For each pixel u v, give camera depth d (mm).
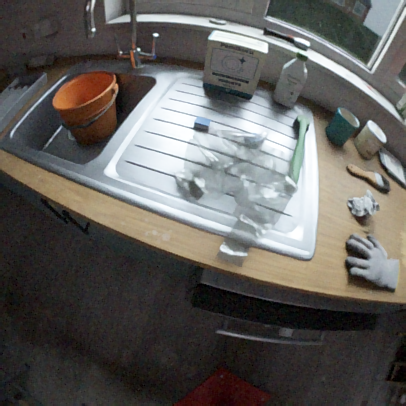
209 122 454
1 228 1109
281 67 535
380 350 888
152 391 805
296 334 1035
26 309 895
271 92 567
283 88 492
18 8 329
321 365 905
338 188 431
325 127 534
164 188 389
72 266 1108
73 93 555
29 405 473
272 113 525
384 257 328
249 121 495
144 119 464
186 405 765
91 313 996
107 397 726
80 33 541
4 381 383
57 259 1109
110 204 361
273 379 880
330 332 1029
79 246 1173
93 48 617
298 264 342
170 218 360
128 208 361
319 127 528
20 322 832
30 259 1065
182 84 546
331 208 403
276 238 359
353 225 390
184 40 549
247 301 393
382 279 307
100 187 369
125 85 599
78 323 948
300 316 380
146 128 453
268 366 931
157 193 376
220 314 378
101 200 362
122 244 735
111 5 452
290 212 392
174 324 1039
